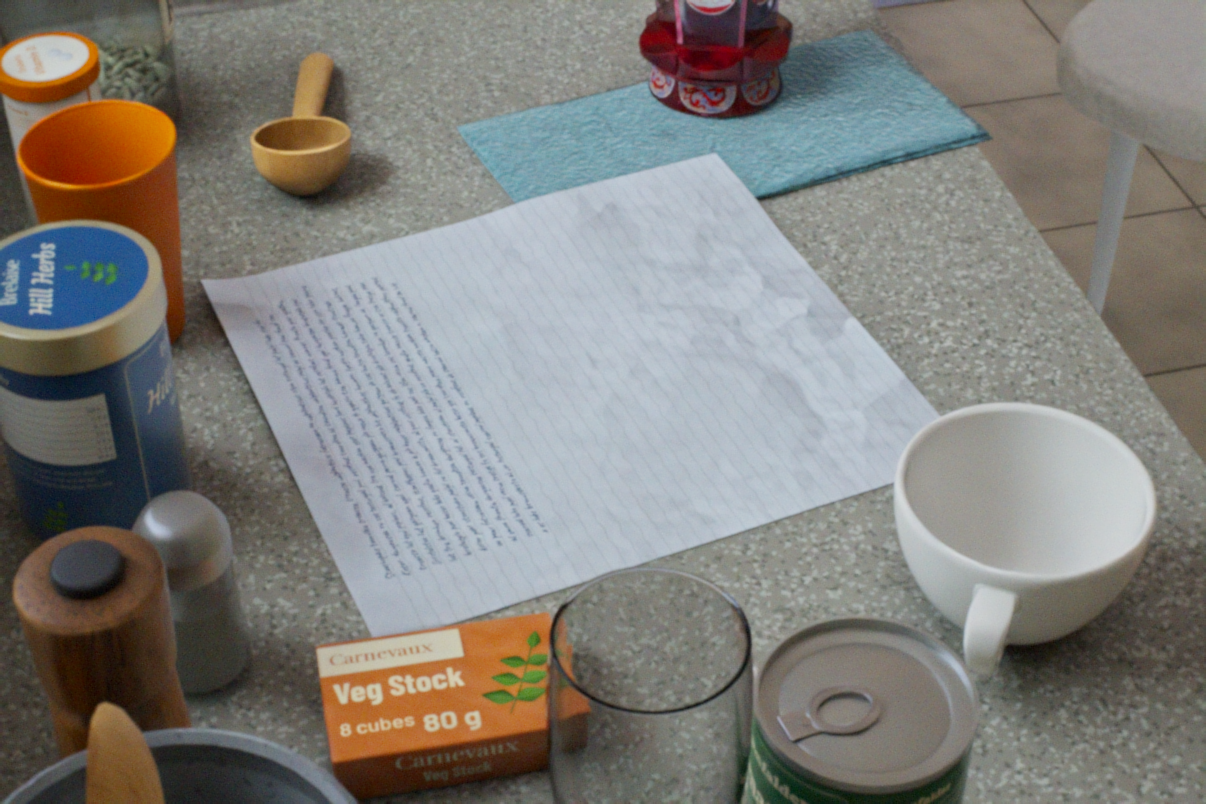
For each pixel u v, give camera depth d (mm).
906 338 999
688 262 1042
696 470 924
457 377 972
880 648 697
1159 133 2116
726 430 945
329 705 785
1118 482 851
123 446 845
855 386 970
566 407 956
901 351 991
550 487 914
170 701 695
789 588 869
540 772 792
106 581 657
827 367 980
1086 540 867
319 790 606
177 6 1229
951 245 1057
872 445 938
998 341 998
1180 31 2184
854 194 1091
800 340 996
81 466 843
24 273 830
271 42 1205
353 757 766
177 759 623
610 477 920
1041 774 794
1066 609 800
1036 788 789
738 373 976
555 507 905
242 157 1112
